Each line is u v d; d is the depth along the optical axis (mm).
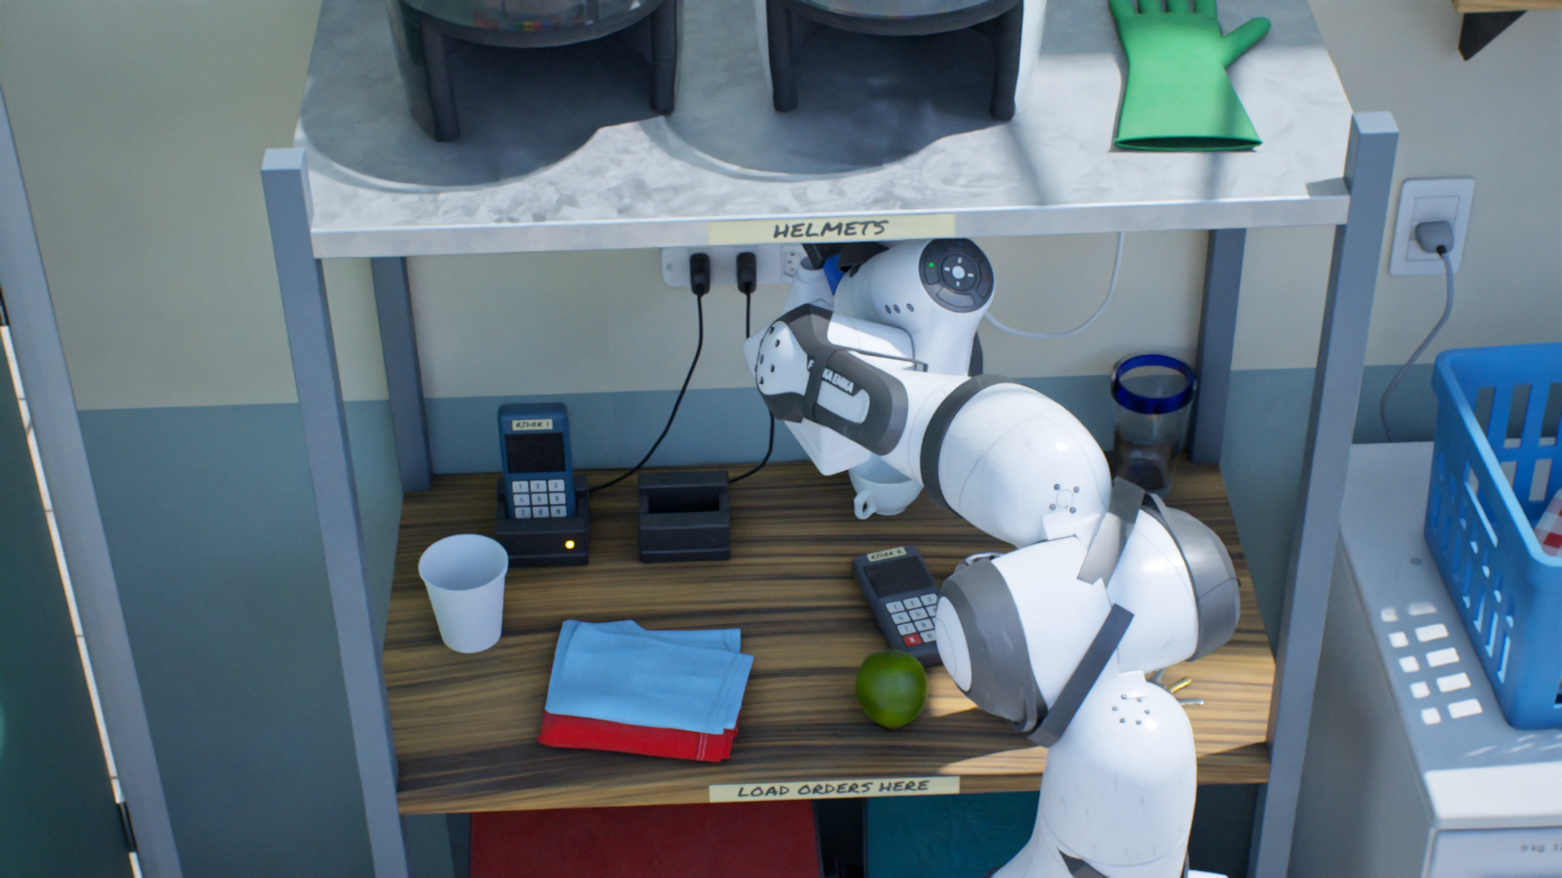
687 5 2360
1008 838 2905
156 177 2615
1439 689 2480
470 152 2163
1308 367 2811
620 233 2082
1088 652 1783
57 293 2697
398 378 2734
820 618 2650
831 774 2473
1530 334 2794
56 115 2568
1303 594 2343
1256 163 2126
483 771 2485
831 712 2540
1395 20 2553
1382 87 2599
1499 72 2593
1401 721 2459
